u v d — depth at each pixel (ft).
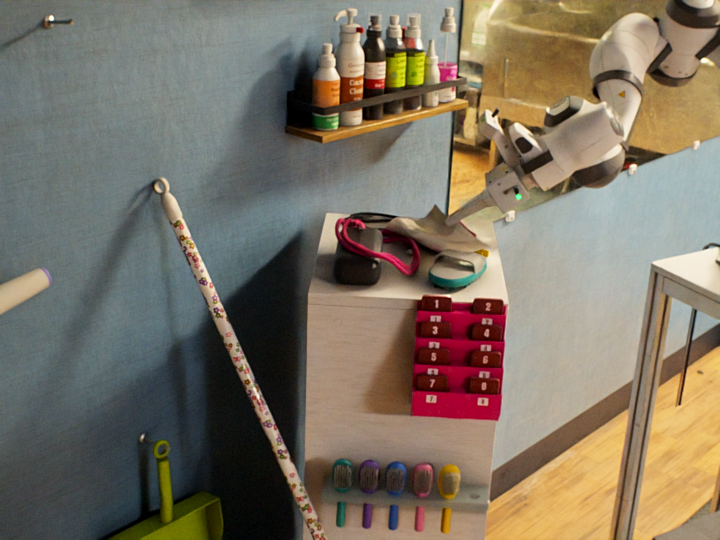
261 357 7.067
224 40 6.063
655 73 7.330
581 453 10.836
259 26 6.227
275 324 7.076
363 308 5.831
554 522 9.728
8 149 5.248
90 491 6.288
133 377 6.284
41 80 5.274
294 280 7.091
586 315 10.387
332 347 5.929
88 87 5.486
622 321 11.033
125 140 5.755
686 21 6.961
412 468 6.202
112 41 5.514
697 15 6.924
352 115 6.625
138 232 6.002
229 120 6.265
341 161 7.098
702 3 6.935
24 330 5.622
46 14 5.189
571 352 10.376
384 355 5.933
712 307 6.993
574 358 10.461
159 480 6.413
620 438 11.134
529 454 10.311
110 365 6.128
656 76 7.322
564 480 10.370
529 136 6.315
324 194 7.067
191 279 6.403
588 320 10.450
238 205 6.516
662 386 12.227
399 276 6.076
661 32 7.153
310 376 6.004
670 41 7.110
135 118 5.762
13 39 5.098
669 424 11.437
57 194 5.533
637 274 10.978
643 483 10.370
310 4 6.478
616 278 10.643
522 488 10.217
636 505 8.094
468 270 5.940
